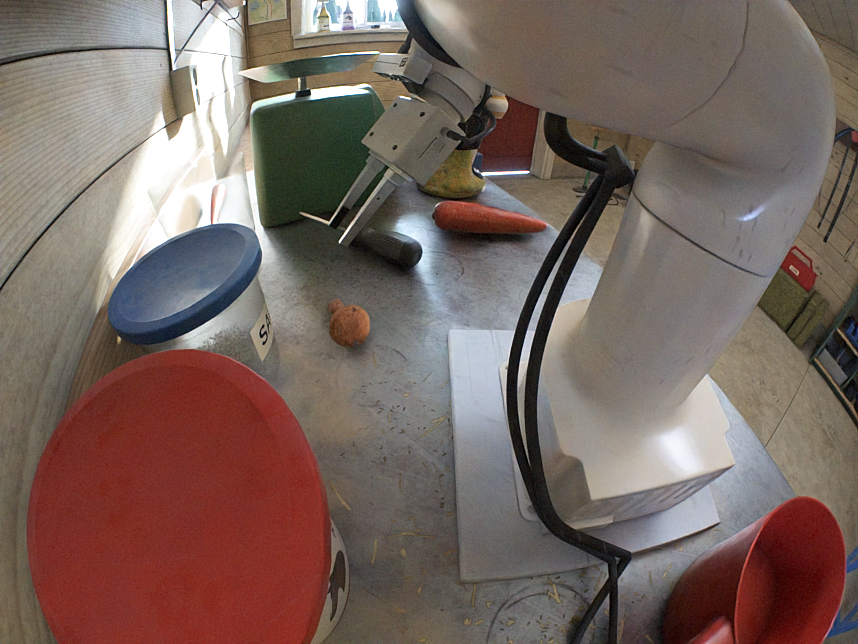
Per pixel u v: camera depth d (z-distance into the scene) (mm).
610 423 159
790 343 1583
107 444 92
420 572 179
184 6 346
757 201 77
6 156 67
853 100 610
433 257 412
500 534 186
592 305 169
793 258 1568
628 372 147
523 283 384
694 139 64
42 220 122
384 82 1926
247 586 71
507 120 2629
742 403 1250
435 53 81
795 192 66
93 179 192
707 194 89
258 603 68
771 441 1078
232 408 113
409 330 324
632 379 148
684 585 145
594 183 137
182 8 339
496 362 283
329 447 237
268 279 373
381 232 390
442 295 362
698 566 149
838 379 1200
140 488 84
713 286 100
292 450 103
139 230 298
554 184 2937
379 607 161
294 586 73
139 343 160
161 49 308
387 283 373
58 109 112
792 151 55
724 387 1324
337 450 236
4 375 79
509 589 171
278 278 375
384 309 343
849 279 1205
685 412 161
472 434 236
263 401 115
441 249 425
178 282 190
